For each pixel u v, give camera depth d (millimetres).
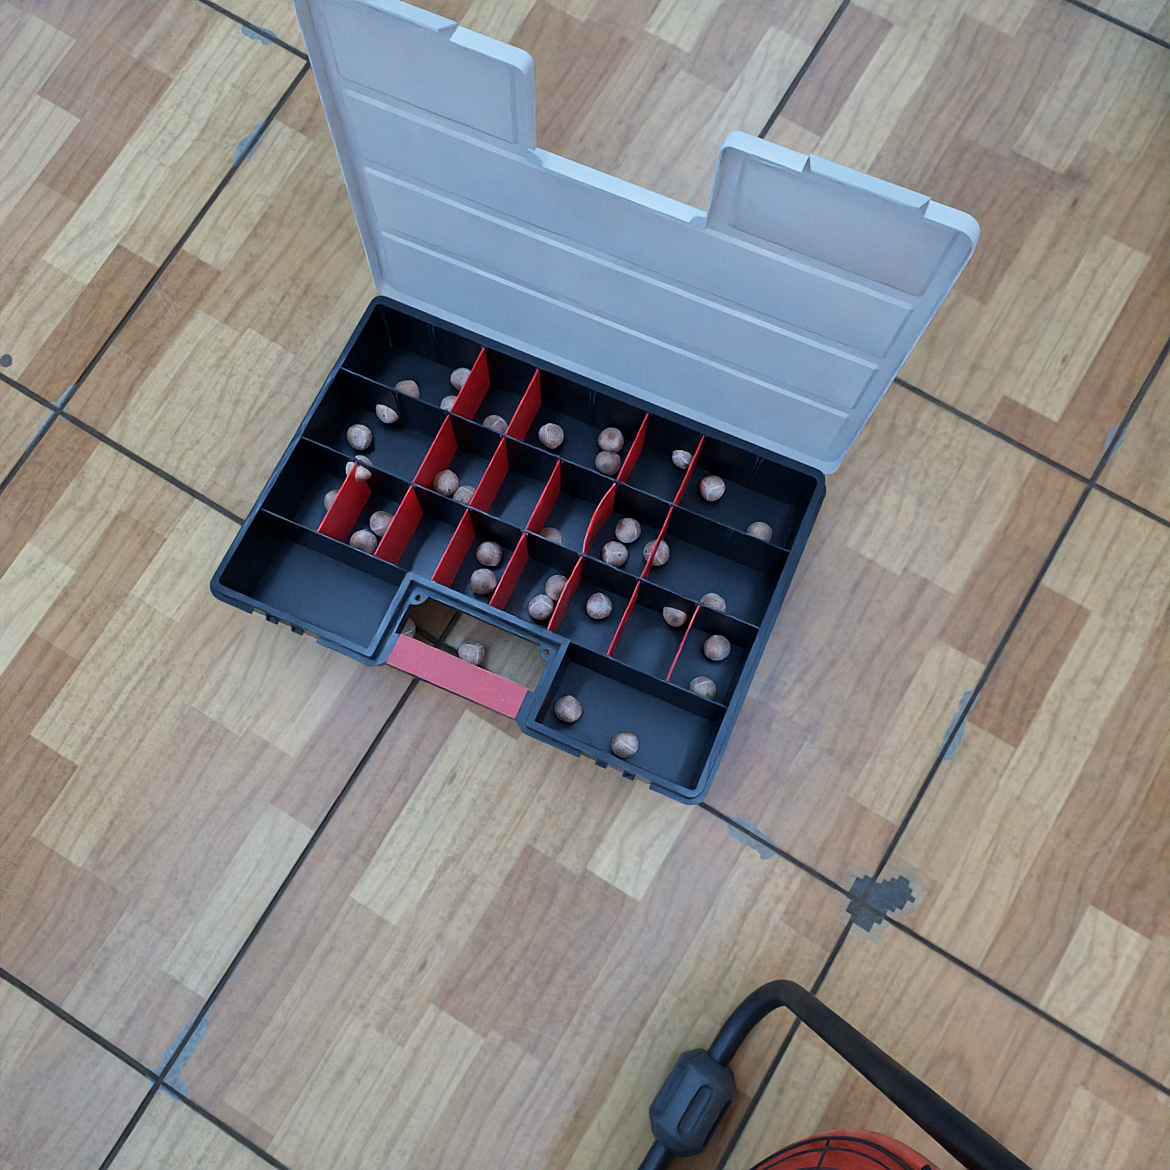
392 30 628
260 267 983
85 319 978
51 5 1041
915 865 865
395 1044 851
